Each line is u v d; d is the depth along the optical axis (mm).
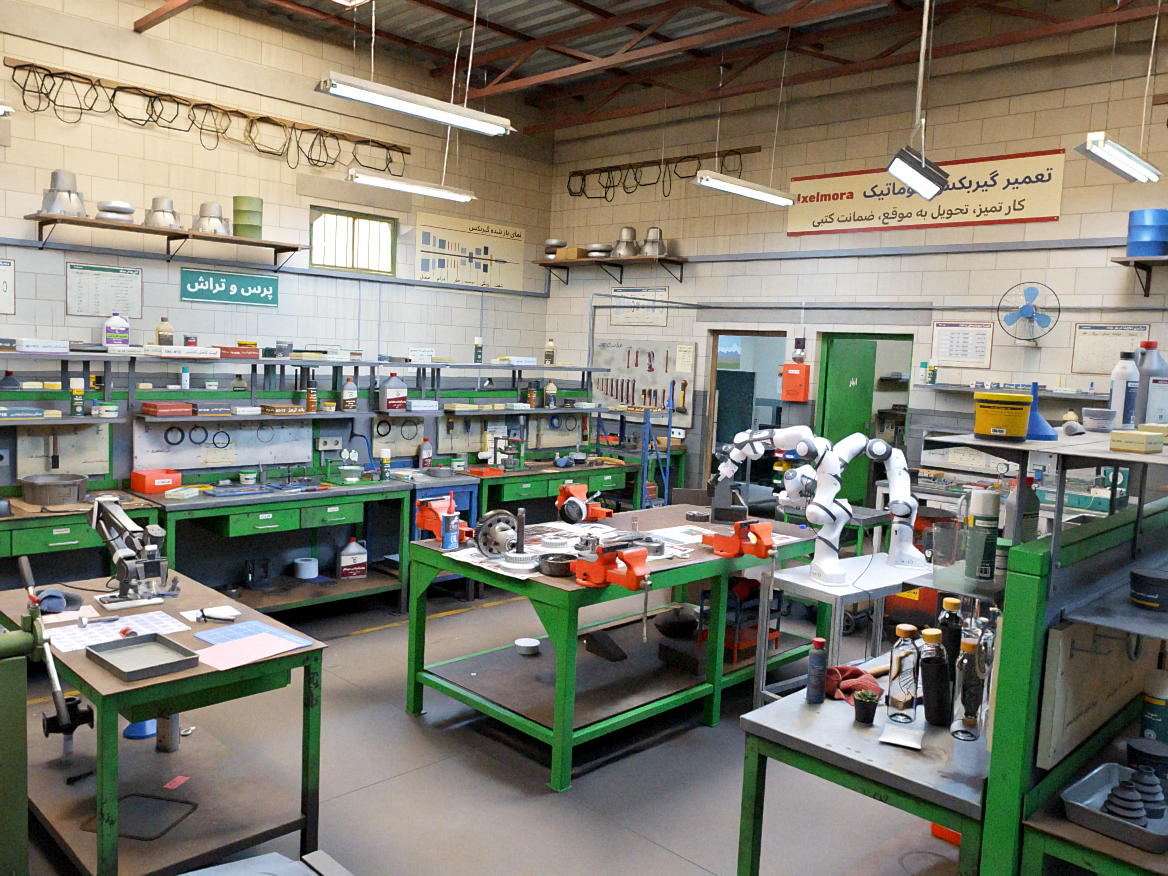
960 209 7577
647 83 9734
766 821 3674
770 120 8786
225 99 8089
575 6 7582
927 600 5902
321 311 8944
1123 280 6778
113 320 7463
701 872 3291
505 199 10428
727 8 6998
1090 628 2092
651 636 5272
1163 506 2679
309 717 3085
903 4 7318
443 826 3520
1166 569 2437
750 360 14149
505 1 7804
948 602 2784
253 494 5455
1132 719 2529
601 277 10402
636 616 5592
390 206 9367
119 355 5241
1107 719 2273
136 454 5446
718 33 7034
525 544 4571
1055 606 2009
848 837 3581
